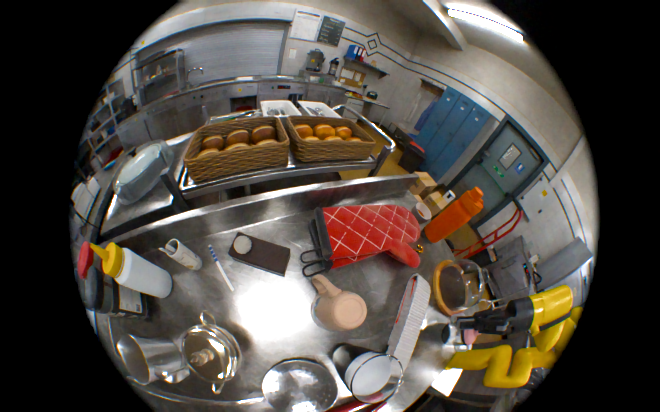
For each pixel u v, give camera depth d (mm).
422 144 2400
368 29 1383
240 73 1467
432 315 307
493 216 1827
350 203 453
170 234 206
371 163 546
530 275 784
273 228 341
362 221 365
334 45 1621
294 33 1216
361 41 1630
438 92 2001
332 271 322
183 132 1292
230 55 1098
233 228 308
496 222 1781
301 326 240
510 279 1096
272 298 256
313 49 1610
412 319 254
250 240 258
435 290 344
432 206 1393
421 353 240
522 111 725
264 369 168
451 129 1794
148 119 723
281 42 1286
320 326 223
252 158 340
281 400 131
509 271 1128
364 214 379
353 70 2208
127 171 195
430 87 2089
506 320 103
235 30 749
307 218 383
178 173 335
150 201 247
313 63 1692
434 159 2281
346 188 387
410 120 2885
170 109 907
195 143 305
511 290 1050
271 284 271
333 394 153
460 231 2074
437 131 2036
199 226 244
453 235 1941
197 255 245
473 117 1372
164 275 168
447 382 284
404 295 320
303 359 201
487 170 1822
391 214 410
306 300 272
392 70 2372
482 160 1833
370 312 287
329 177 772
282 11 708
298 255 322
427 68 1903
